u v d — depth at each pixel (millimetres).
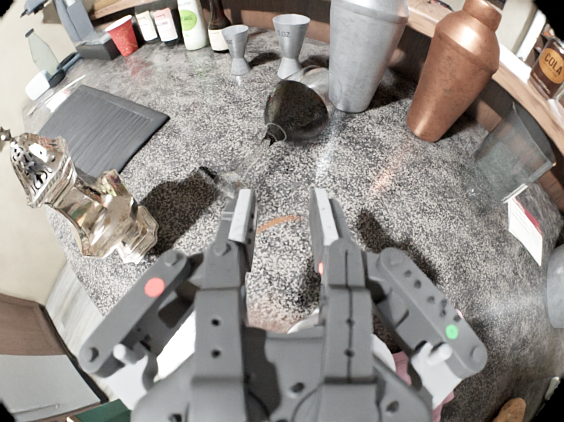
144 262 208
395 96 305
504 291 171
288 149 259
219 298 59
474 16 91
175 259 74
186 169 252
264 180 242
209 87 317
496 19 74
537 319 138
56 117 337
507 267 184
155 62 380
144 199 238
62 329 902
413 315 59
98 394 703
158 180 248
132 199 161
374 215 223
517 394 91
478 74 132
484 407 106
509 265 184
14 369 284
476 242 203
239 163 252
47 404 300
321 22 343
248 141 265
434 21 176
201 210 230
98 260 208
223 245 80
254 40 387
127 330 52
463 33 111
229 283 69
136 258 204
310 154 255
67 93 390
